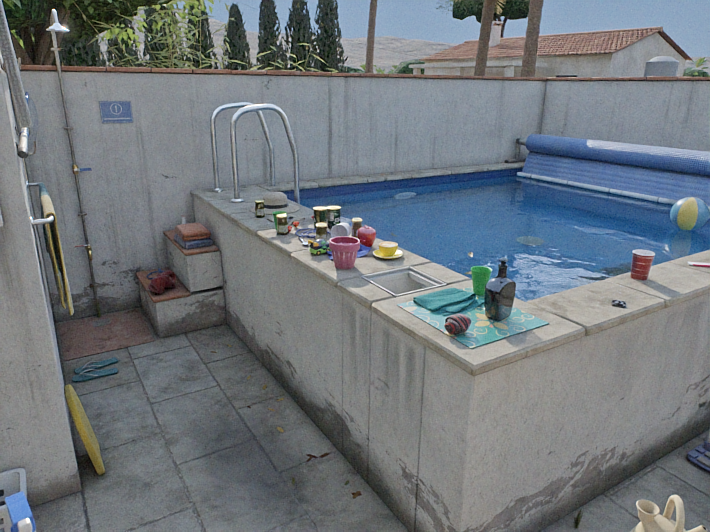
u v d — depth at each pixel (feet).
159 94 12.723
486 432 5.758
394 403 6.791
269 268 9.860
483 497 6.085
